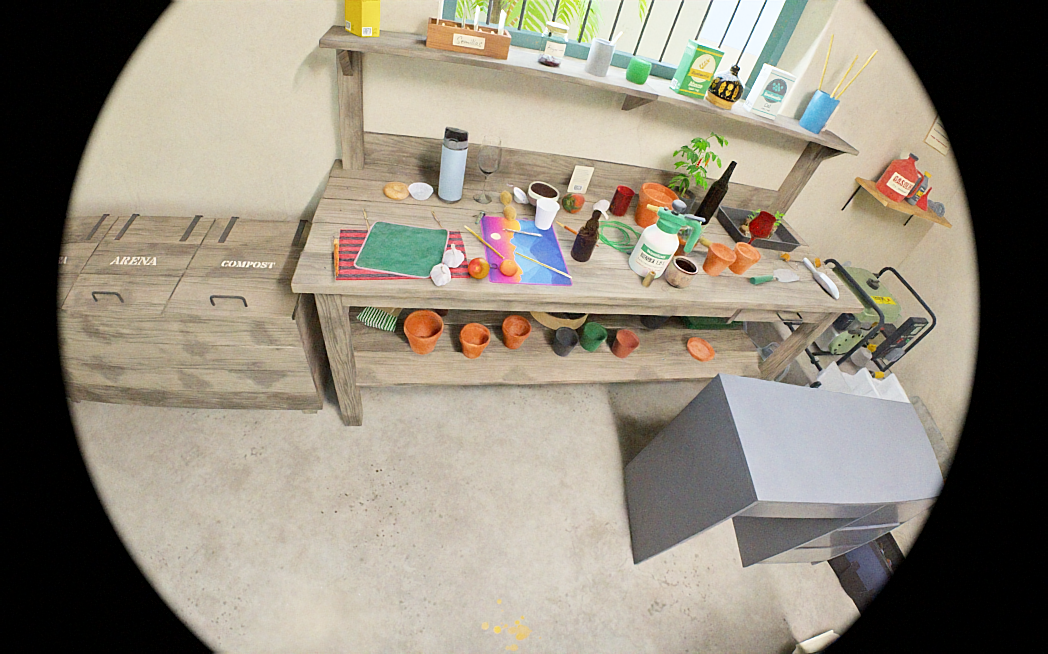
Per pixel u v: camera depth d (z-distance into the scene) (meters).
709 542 1.583
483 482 1.589
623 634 1.292
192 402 1.440
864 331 2.210
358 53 1.135
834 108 1.391
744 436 1.069
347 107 1.246
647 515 1.461
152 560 1.098
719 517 1.066
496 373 1.602
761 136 1.624
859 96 1.517
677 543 1.232
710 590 1.444
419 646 1.161
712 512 1.101
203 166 1.356
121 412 1.412
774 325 2.356
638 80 1.263
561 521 1.542
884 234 2.214
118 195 1.346
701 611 1.384
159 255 1.223
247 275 1.250
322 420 1.621
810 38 1.370
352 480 1.484
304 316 1.310
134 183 1.332
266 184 1.459
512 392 1.911
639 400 2.033
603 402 1.980
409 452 1.610
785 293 1.440
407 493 1.497
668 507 1.335
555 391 1.966
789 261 1.623
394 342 1.604
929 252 2.266
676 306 1.375
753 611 1.404
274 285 1.246
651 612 1.359
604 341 1.850
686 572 1.482
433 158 1.479
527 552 1.437
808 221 2.041
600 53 1.179
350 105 1.244
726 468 1.088
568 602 1.341
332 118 1.331
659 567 1.480
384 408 1.720
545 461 1.705
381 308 1.680
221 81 1.165
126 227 1.270
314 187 1.506
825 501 0.966
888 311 1.928
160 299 1.109
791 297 1.430
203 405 1.464
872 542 1.405
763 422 1.116
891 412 1.258
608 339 1.864
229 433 1.488
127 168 1.283
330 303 1.109
